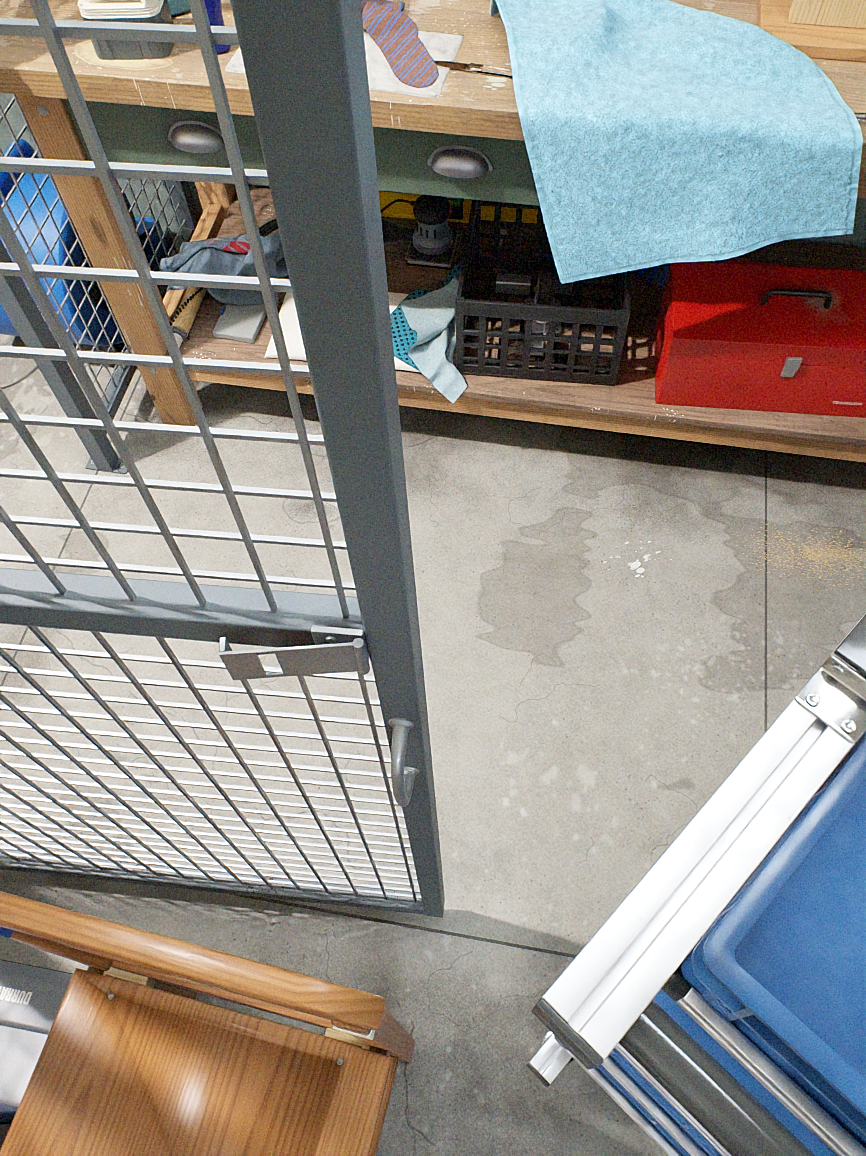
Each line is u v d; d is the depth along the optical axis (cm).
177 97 134.2
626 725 176.3
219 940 158.3
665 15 134.2
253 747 89.9
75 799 171.3
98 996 113.0
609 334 193.9
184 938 158.6
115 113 144.6
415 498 204.0
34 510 204.5
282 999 75.3
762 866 59.4
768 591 190.3
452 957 156.1
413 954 156.5
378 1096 107.0
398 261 206.5
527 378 187.7
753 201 131.3
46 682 183.4
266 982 75.9
